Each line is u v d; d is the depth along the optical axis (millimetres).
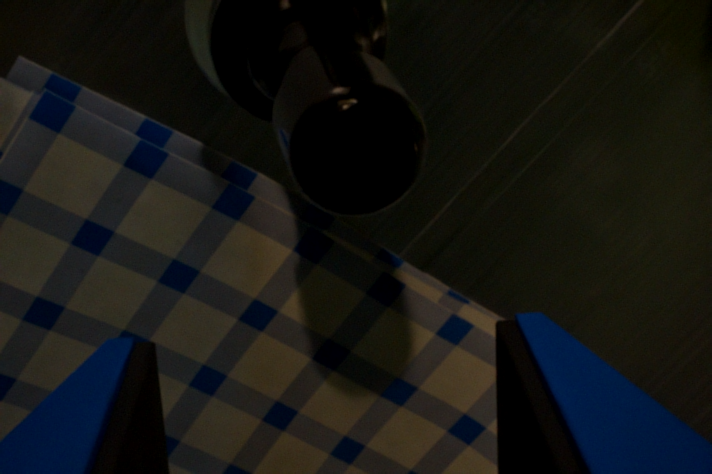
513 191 394
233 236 373
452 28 363
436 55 366
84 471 92
